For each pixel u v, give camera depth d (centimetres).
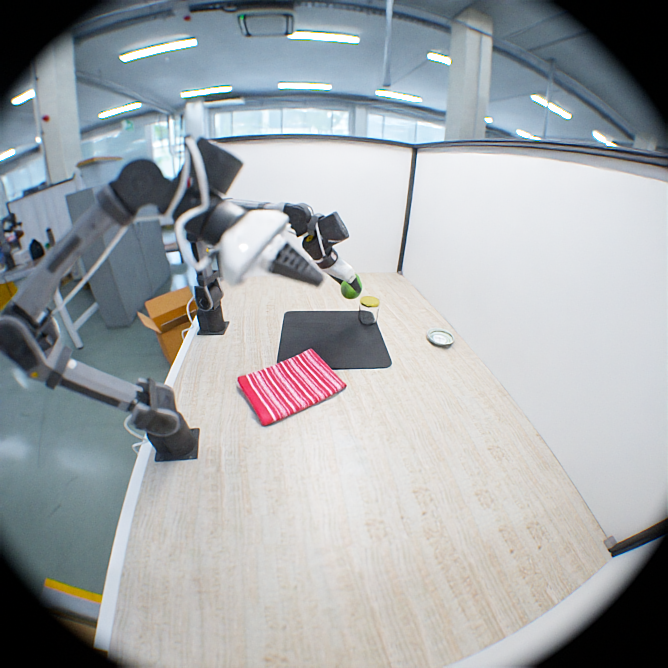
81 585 52.2
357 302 105.5
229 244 27.8
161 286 288.7
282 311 97.9
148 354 185.1
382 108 757.1
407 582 29.1
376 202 113.7
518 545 30.9
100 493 90.4
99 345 189.9
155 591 24.3
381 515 39.5
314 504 41.4
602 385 35.0
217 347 78.5
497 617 21.5
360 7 208.2
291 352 77.2
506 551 30.6
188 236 66.3
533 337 54.7
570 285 42.7
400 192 112.1
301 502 41.6
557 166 39.4
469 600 24.9
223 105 655.9
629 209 26.0
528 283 55.2
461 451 49.9
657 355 23.7
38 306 22.0
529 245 53.2
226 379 67.2
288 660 19.1
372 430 55.6
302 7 221.3
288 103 700.9
